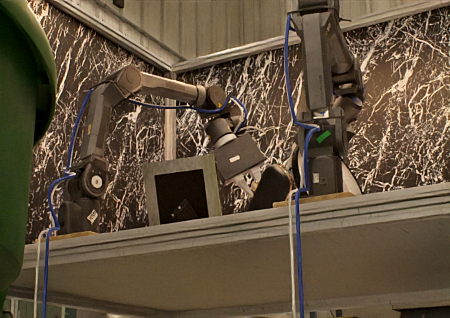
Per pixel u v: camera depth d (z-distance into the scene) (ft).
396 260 6.124
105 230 8.464
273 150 9.062
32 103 1.594
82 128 8.403
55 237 5.588
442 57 8.322
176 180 6.314
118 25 16.206
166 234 5.113
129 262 6.039
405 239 5.374
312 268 6.412
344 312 17.994
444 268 6.505
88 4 15.410
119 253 5.267
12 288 6.991
